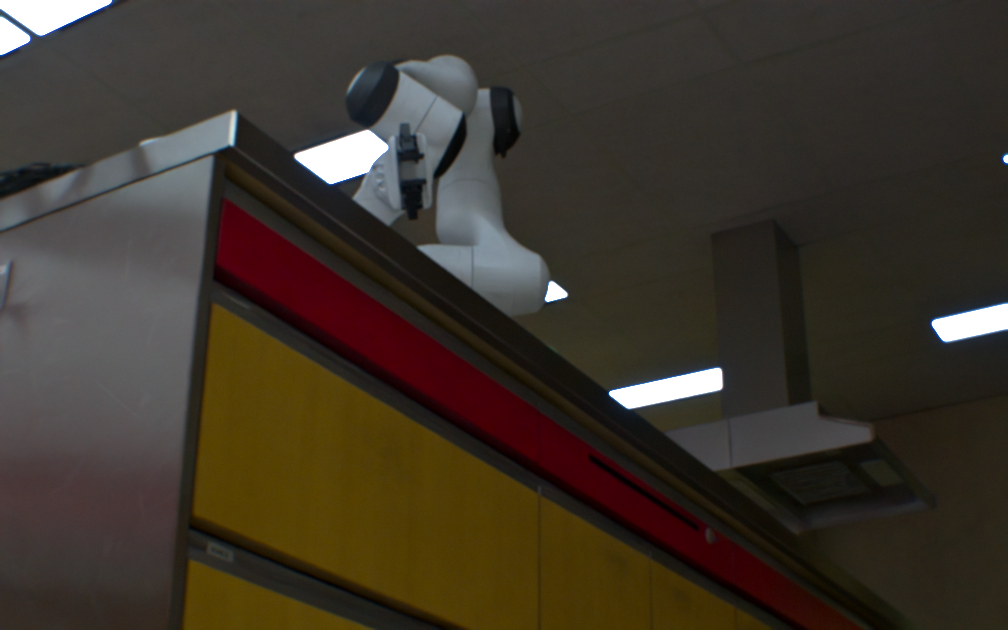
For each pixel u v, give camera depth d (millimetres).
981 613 6261
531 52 4296
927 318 5871
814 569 2497
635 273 5553
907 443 6752
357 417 1419
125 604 1153
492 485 1620
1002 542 6333
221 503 1215
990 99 4450
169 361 1231
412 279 1528
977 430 6593
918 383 6478
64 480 1246
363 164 4879
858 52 4253
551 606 1678
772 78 4387
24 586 1223
